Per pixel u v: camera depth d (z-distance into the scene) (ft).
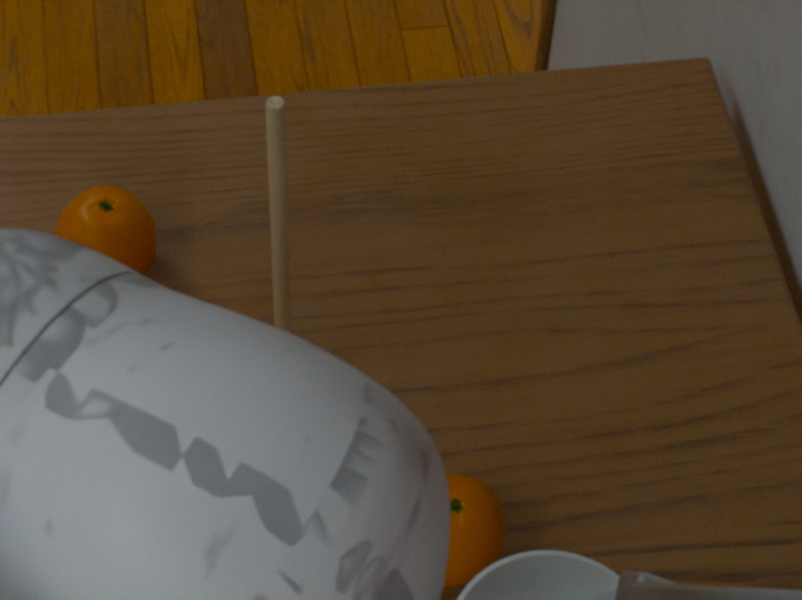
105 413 0.995
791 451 2.810
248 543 0.958
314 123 3.166
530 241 3.032
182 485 0.966
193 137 3.135
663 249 3.034
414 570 1.011
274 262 2.570
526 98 3.222
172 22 6.744
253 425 0.985
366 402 1.021
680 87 3.253
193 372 1.007
